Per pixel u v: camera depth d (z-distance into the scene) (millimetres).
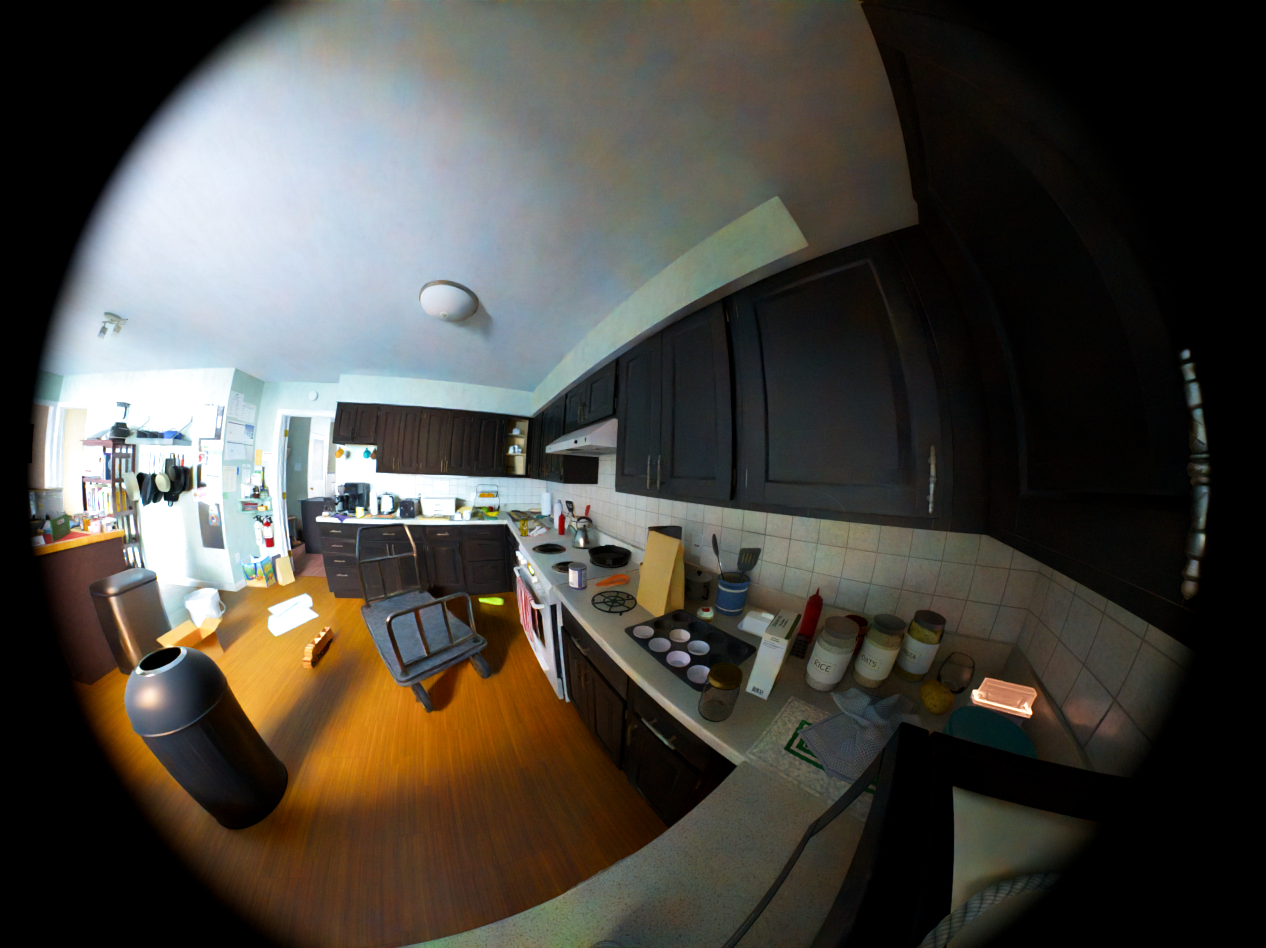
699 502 822
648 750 484
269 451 1068
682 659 582
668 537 912
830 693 351
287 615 734
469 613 1218
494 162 325
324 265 393
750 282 614
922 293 234
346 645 890
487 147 269
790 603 751
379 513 1863
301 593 1072
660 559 896
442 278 798
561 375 1932
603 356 1326
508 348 1674
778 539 847
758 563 908
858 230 284
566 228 659
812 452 503
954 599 295
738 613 818
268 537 992
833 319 422
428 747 535
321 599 1172
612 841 309
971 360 182
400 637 1001
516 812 374
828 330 438
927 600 365
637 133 288
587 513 2115
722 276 654
